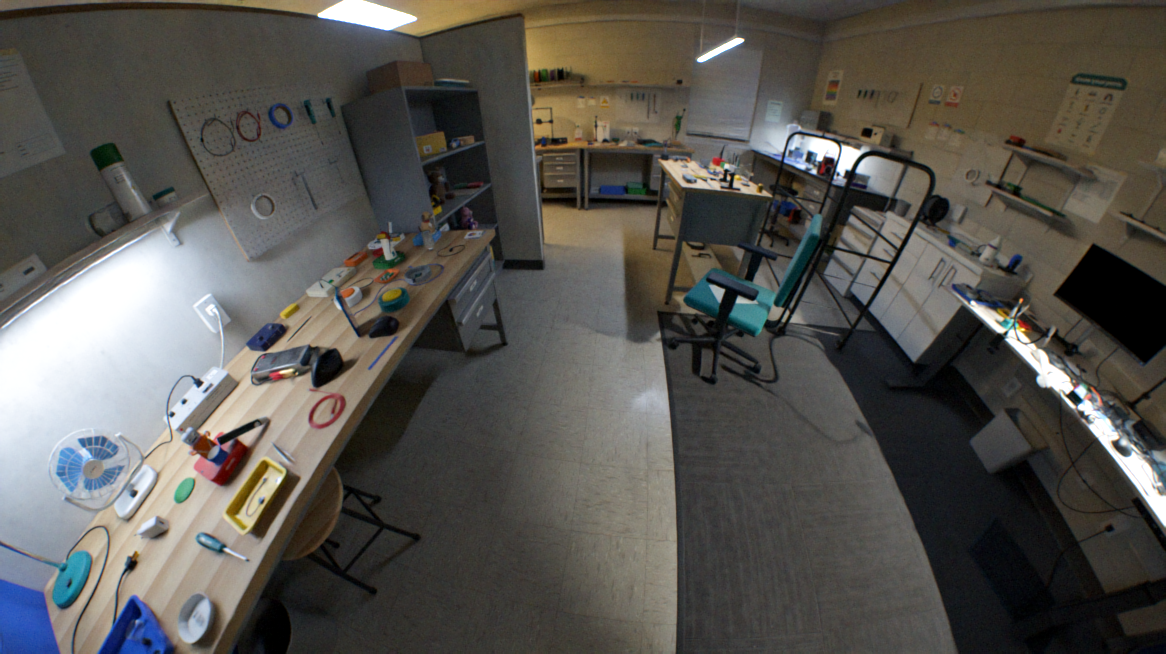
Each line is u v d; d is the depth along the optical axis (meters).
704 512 1.013
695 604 0.761
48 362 0.251
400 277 1.113
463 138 1.738
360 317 0.919
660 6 2.405
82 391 0.328
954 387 1.157
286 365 0.693
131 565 0.257
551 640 0.727
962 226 1.093
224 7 0.456
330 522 0.628
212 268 0.698
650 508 1.060
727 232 1.669
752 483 1.066
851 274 1.870
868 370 1.412
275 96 0.755
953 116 0.977
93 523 0.290
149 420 0.502
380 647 0.681
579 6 2.577
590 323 1.984
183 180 0.549
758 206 1.483
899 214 1.364
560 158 3.400
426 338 1.287
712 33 2.468
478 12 2.609
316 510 0.650
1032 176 0.564
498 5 2.476
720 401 1.417
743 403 1.388
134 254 0.451
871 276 1.678
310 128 0.951
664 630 0.714
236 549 0.352
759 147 3.214
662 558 0.905
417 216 1.448
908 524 0.734
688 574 0.845
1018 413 0.661
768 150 3.200
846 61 1.864
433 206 1.596
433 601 0.825
